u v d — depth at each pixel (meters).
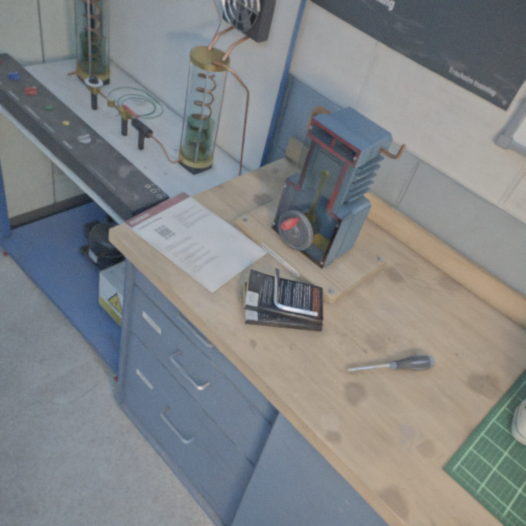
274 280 1.278
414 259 1.516
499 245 1.387
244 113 1.737
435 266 1.513
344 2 1.425
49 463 1.847
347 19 1.436
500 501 1.064
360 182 1.272
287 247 1.410
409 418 1.149
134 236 1.354
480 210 1.385
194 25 1.745
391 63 1.401
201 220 1.443
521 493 1.085
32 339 2.153
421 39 1.324
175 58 1.866
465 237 1.440
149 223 1.393
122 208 1.508
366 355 1.242
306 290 1.287
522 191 1.300
